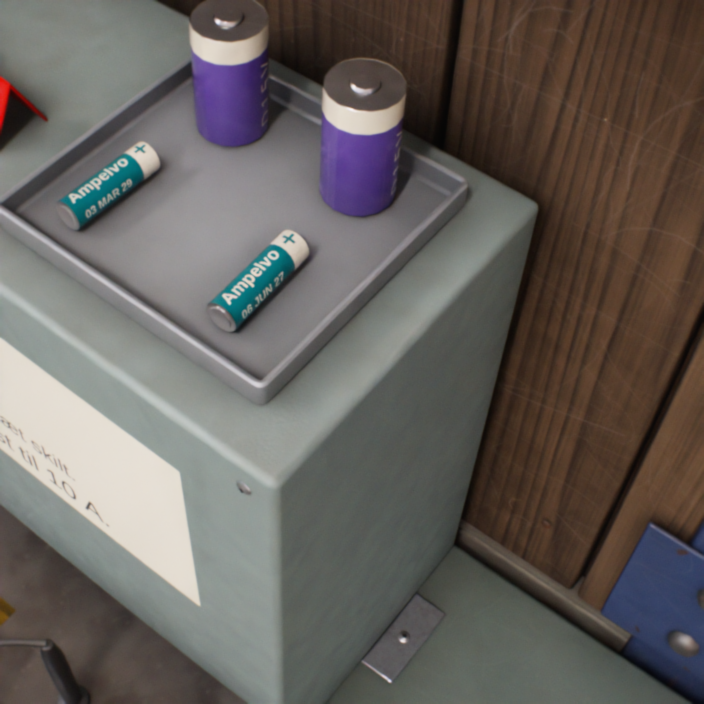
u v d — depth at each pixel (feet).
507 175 1.728
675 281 1.646
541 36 1.508
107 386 1.464
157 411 1.410
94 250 1.530
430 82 1.699
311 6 1.750
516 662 2.339
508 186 1.742
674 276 1.641
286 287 1.506
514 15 1.513
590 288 1.774
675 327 1.708
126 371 1.426
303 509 1.466
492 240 1.588
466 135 1.727
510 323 1.959
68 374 1.529
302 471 1.384
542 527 2.323
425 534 2.173
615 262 1.701
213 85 1.565
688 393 1.780
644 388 1.845
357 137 1.464
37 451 1.857
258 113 1.627
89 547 2.047
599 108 1.527
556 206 1.704
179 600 1.897
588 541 2.248
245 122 1.623
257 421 1.391
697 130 1.445
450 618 2.392
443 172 1.603
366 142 1.470
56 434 1.730
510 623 2.391
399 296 1.519
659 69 1.420
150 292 1.491
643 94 1.463
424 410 1.697
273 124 1.694
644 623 2.250
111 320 1.472
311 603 1.747
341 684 2.294
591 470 2.086
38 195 1.585
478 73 1.626
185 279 1.506
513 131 1.659
